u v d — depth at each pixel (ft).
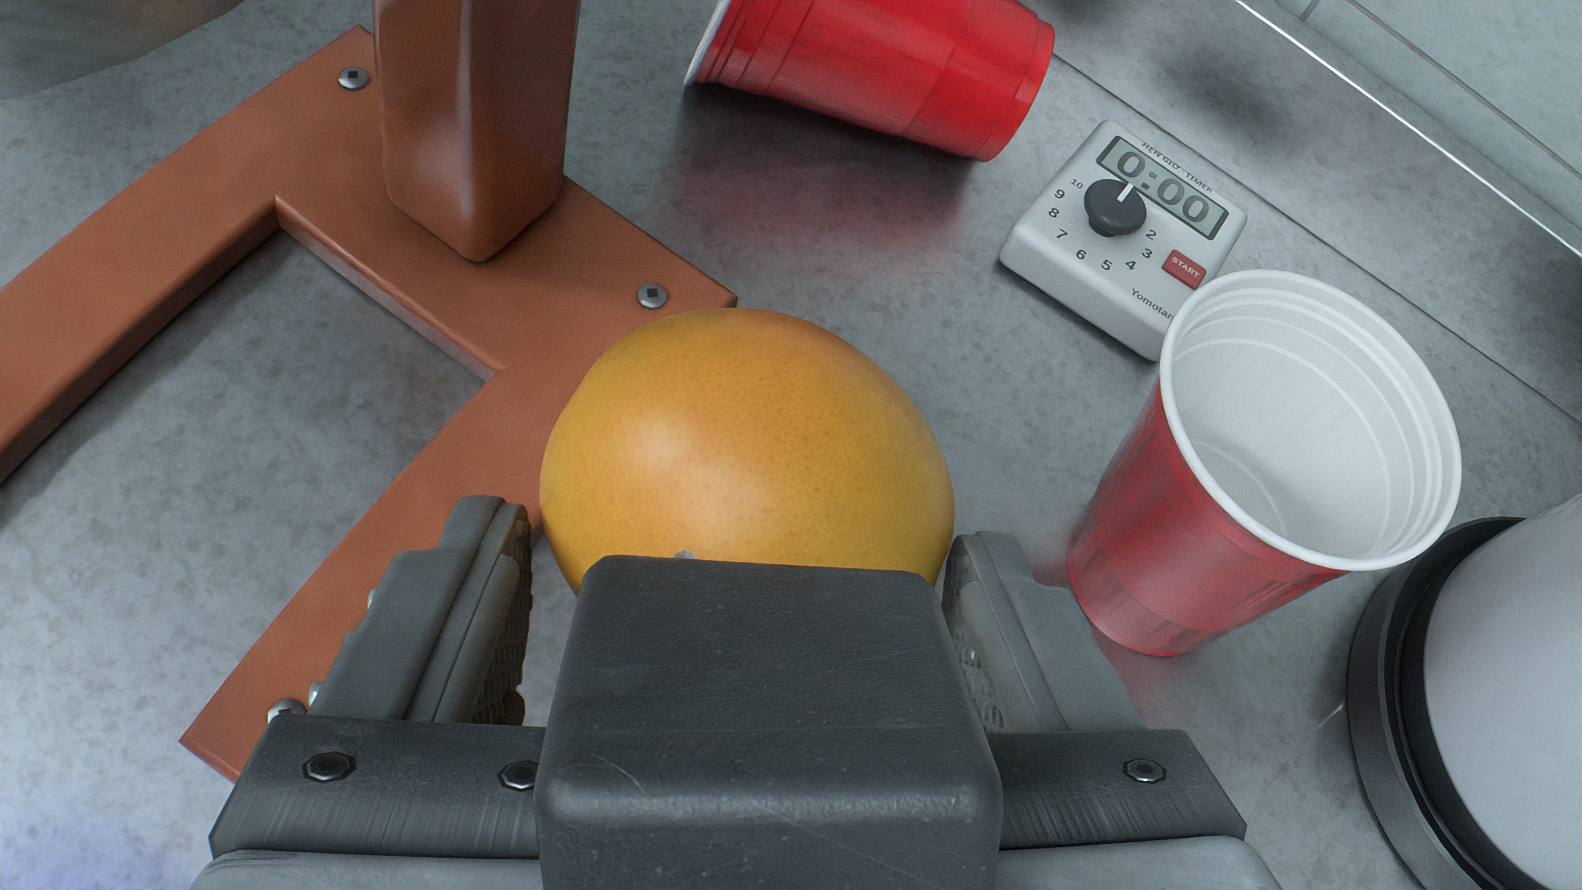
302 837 0.203
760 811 0.207
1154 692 1.189
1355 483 1.188
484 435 0.821
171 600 0.610
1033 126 1.491
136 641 0.578
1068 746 0.379
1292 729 1.272
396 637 0.330
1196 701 1.215
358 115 0.845
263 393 0.726
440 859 0.220
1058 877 0.307
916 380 1.194
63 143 0.649
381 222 0.826
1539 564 1.228
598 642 0.230
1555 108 1.583
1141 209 1.366
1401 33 1.543
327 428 0.757
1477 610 1.267
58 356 0.575
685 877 0.200
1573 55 1.520
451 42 0.675
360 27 0.877
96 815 0.507
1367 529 1.142
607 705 0.210
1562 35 1.502
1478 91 1.586
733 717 0.224
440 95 0.715
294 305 0.773
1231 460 1.267
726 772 0.207
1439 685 1.264
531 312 0.897
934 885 0.234
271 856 0.191
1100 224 1.326
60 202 0.635
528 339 0.885
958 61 1.211
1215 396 1.191
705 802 0.201
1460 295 1.766
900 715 0.248
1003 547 0.592
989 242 1.350
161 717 0.572
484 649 0.357
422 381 0.835
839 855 0.219
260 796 0.207
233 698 0.593
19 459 0.544
